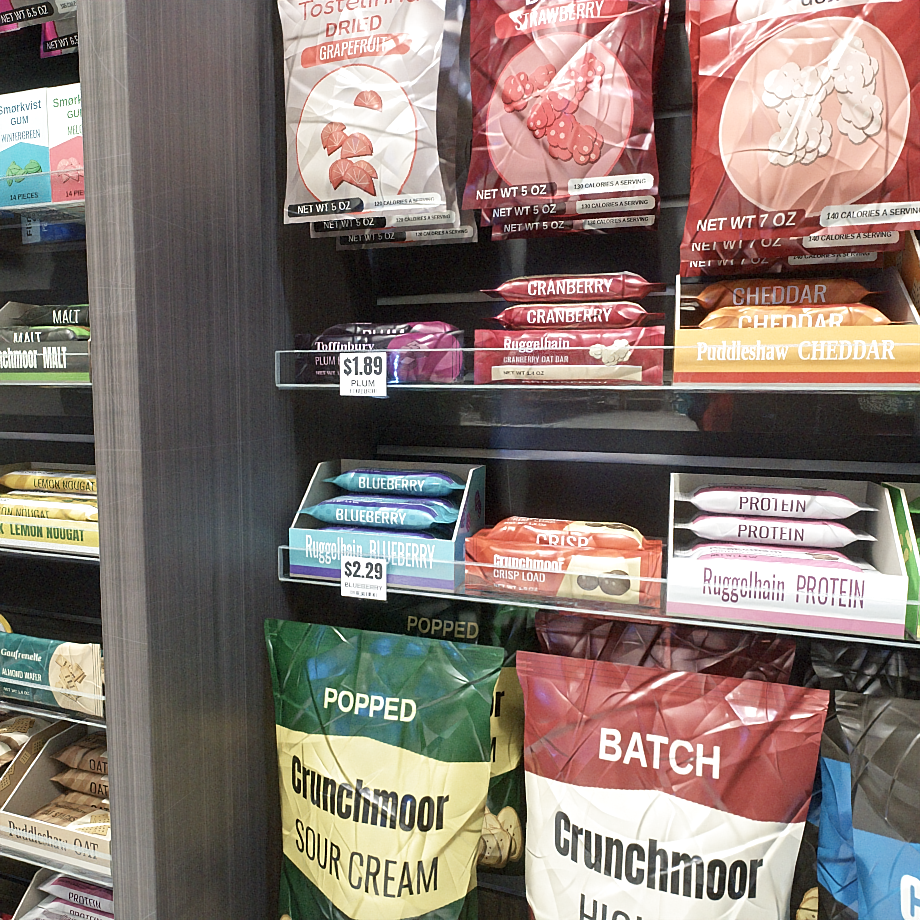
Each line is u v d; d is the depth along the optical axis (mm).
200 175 416
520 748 605
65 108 546
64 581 822
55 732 730
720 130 388
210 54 421
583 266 601
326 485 569
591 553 452
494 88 426
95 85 365
